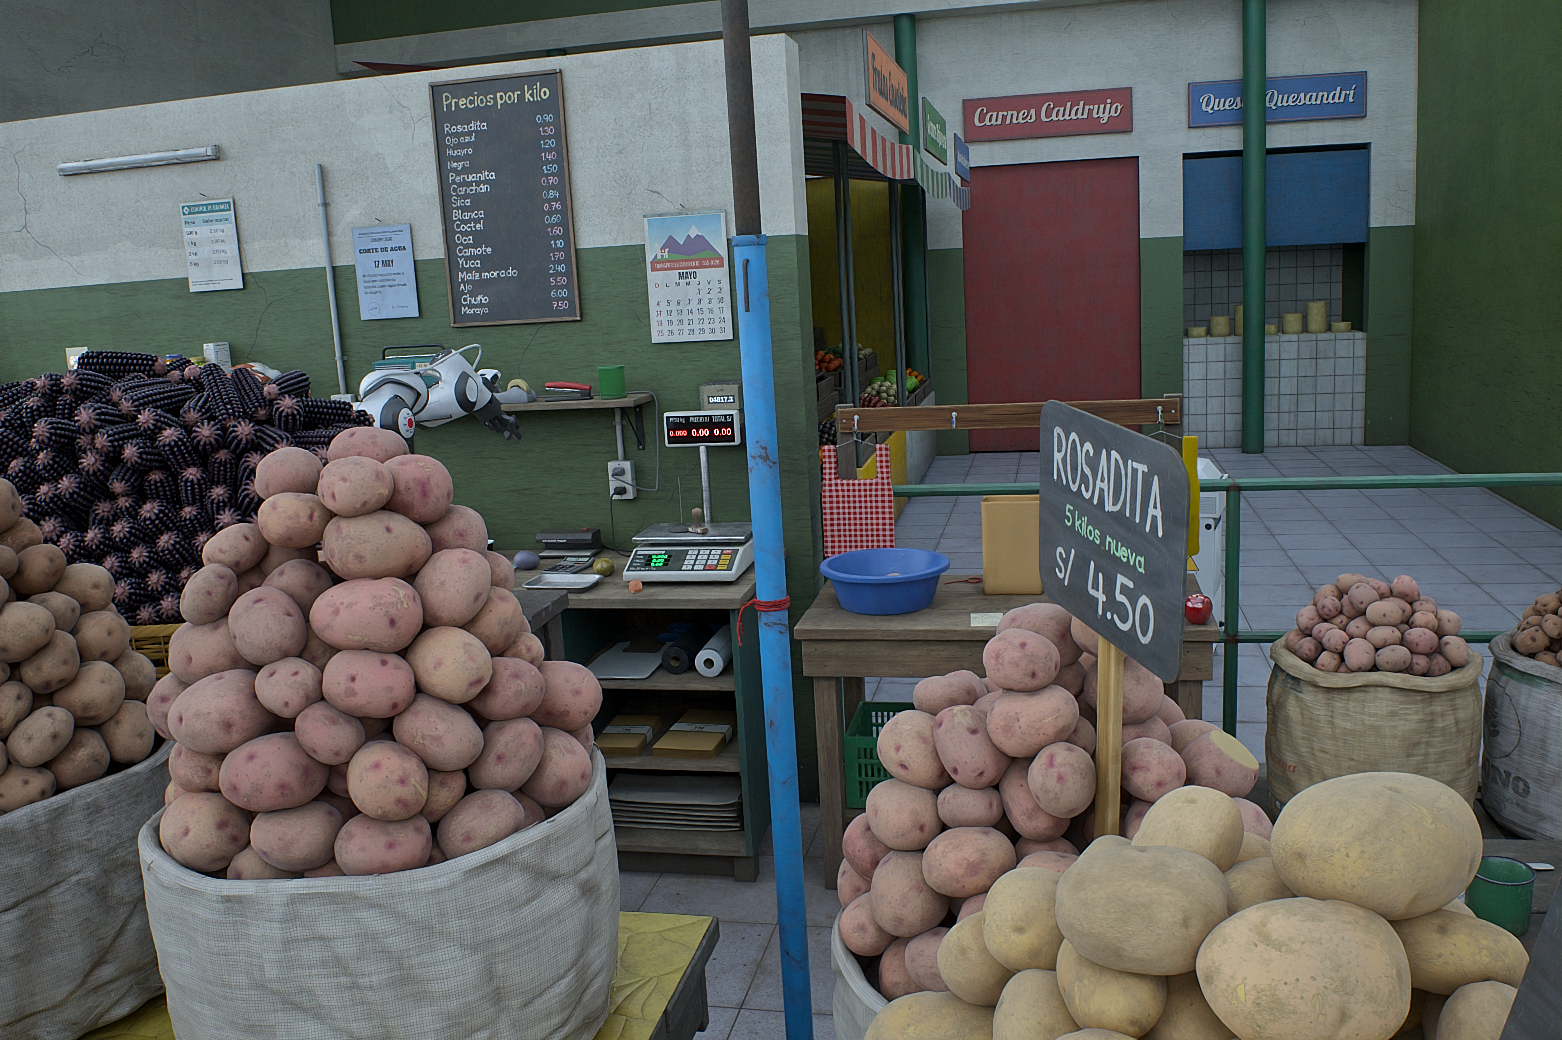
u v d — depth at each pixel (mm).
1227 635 3801
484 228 3967
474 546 1271
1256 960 584
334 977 1118
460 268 4010
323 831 1132
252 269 4176
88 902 1311
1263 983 578
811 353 3996
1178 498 917
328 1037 1132
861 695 3871
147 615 1757
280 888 1101
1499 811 3290
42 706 1352
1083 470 1058
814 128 5297
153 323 4297
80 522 1852
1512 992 601
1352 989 576
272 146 4073
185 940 1151
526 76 3841
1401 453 10097
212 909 1117
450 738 1157
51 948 1292
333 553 1174
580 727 1324
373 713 1142
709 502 3827
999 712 1137
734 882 3620
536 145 3878
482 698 1211
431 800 1164
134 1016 1399
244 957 1120
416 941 1122
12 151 4282
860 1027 1183
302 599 1205
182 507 1886
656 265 3874
